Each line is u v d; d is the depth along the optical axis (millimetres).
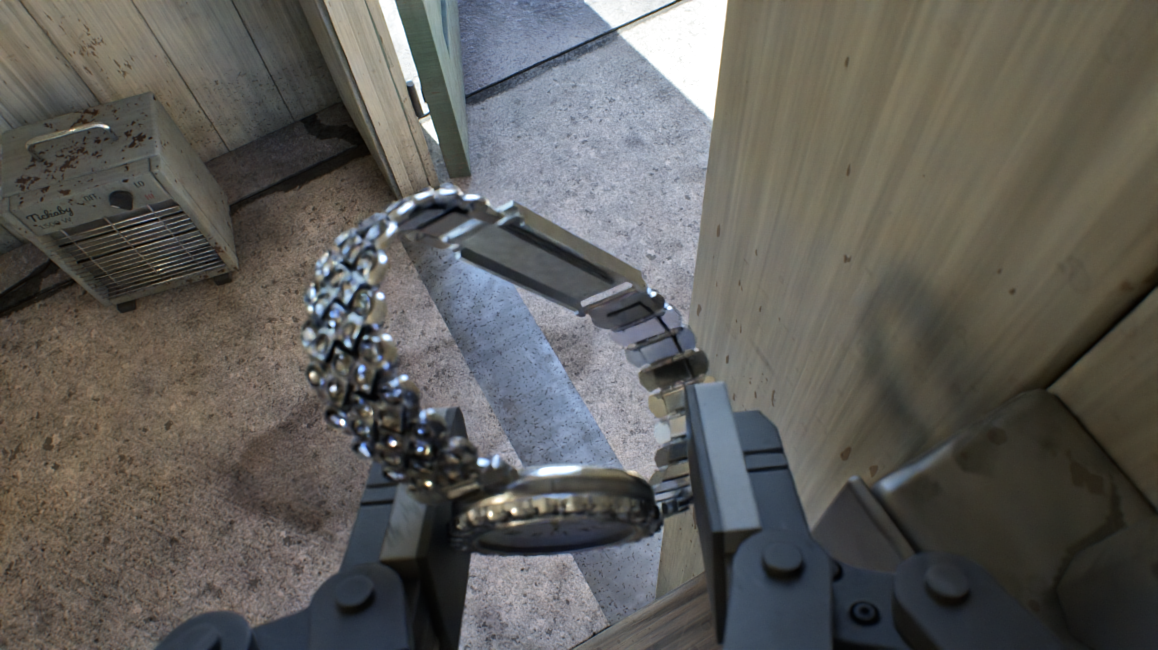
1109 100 117
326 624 109
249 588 1387
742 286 270
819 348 240
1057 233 137
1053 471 148
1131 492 146
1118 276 130
